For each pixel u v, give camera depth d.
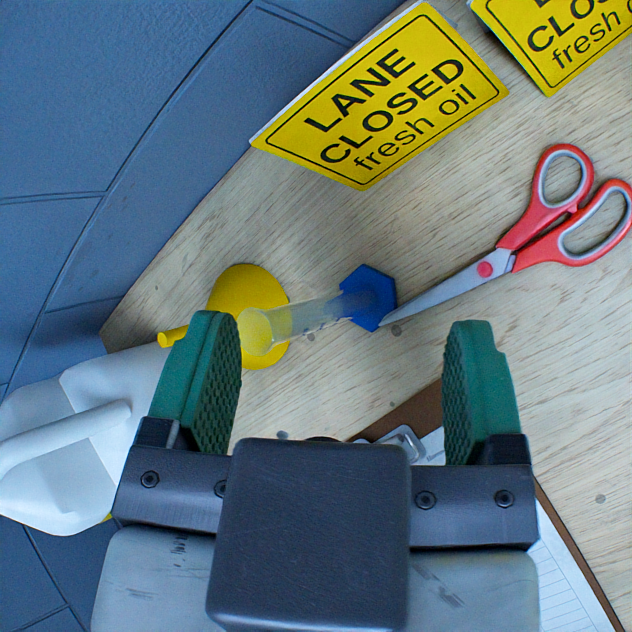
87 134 0.295
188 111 0.337
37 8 0.173
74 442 0.418
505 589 0.083
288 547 0.073
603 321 0.291
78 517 0.381
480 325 0.144
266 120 0.406
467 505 0.098
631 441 0.291
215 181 0.461
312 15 0.297
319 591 0.068
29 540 0.778
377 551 0.072
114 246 0.465
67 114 0.264
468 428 0.124
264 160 0.422
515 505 0.097
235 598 0.067
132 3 0.210
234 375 0.165
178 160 0.393
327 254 0.405
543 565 0.340
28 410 0.403
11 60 0.194
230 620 0.065
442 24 0.226
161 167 0.388
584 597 0.320
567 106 0.273
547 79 0.261
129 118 0.307
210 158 0.418
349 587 0.068
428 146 0.337
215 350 0.143
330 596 0.067
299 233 0.417
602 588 0.314
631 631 0.298
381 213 0.371
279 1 0.269
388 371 0.395
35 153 0.277
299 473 0.082
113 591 0.085
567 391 0.315
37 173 0.297
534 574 0.086
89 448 0.424
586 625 0.321
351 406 0.422
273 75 0.348
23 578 0.725
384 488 0.080
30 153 0.274
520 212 0.311
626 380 0.288
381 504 0.078
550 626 0.341
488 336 0.141
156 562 0.090
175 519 0.098
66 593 0.772
